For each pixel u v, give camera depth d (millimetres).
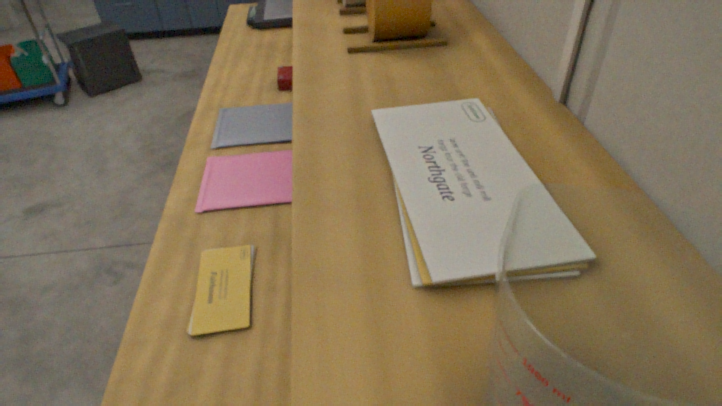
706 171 320
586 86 454
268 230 1133
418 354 274
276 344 892
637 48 377
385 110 468
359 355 275
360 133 460
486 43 617
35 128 3354
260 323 929
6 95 3397
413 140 425
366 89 530
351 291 311
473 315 293
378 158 426
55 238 2471
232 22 2247
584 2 427
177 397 818
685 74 330
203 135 1475
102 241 2441
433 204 357
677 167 346
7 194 2775
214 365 863
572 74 476
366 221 363
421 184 376
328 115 488
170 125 3320
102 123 3375
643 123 378
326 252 339
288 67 1729
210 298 966
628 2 382
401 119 454
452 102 476
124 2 4318
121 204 2667
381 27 590
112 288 2196
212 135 1473
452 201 359
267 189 1230
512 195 361
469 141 420
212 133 1482
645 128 376
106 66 3653
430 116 456
